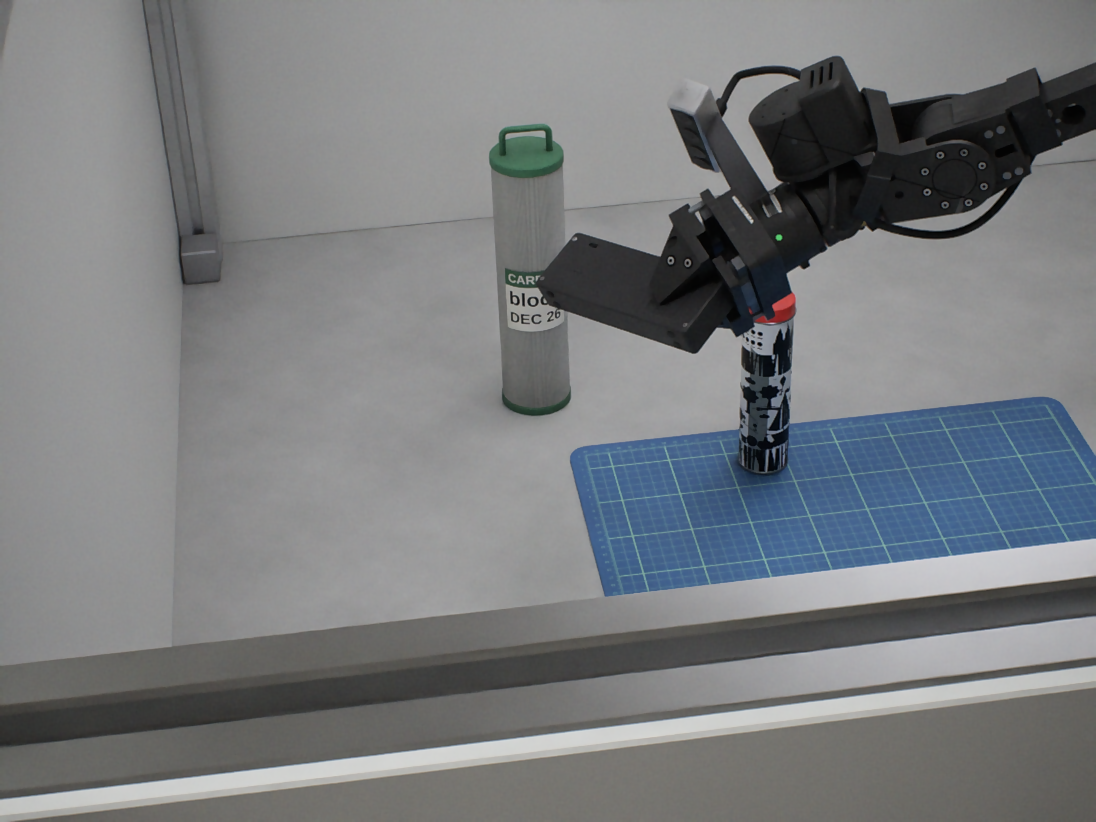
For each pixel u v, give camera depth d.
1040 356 1.814
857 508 1.626
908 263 1.965
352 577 1.577
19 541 0.907
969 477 1.657
